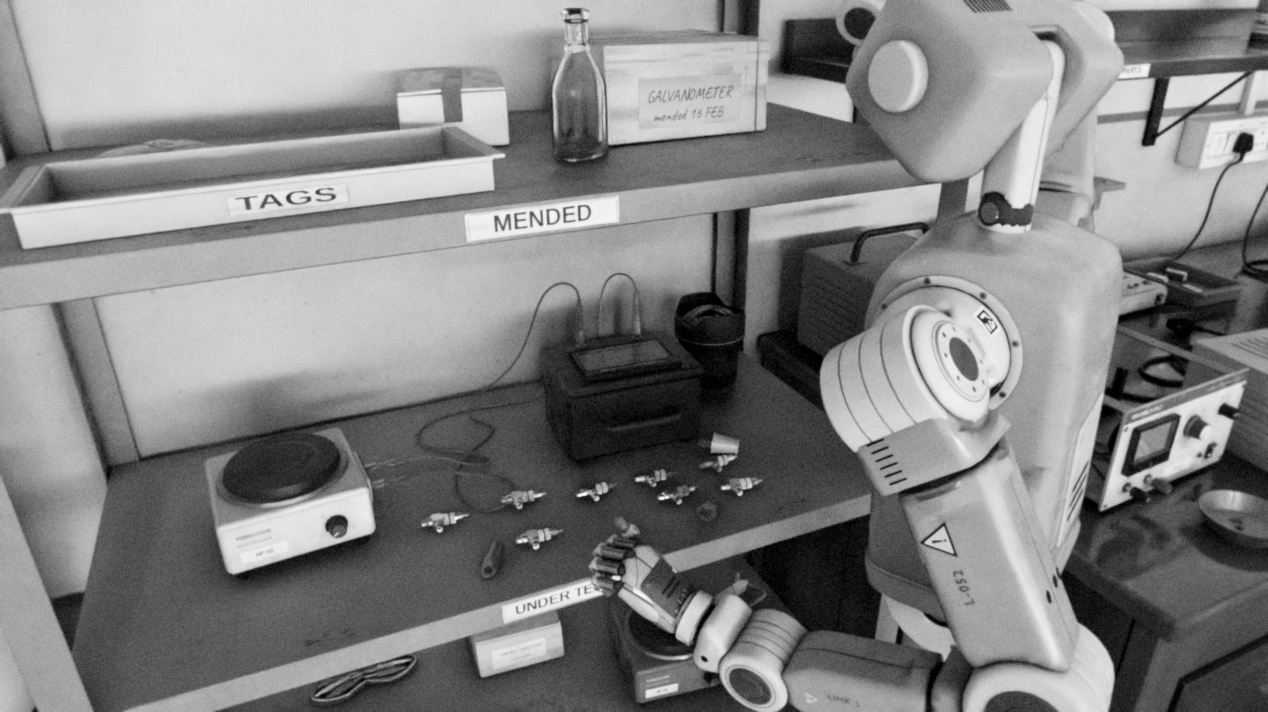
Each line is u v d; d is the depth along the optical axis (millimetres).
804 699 627
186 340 1040
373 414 1180
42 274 553
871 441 526
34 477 1027
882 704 585
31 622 634
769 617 670
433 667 1245
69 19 868
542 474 1024
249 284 1045
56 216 574
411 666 1234
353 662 774
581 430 1015
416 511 957
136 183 725
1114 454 903
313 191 643
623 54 835
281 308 1073
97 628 787
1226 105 1676
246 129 978
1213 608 802
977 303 558
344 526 857
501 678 1225
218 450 1080
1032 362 558
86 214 582
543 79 1098
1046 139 579
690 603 678
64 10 864
